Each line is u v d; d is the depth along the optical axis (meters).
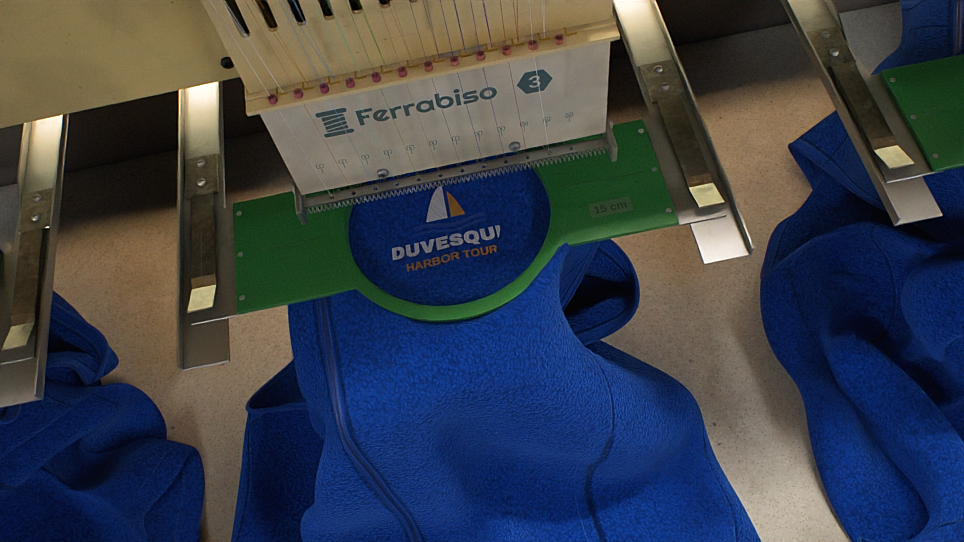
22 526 0.772
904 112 0.599
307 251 0.597
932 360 0.739
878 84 0.618
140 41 0.449
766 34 0.991
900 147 0.589
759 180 0.894
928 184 0.714
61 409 0.723
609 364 0.653
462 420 0.612
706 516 0.704
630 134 0.616
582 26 0.467
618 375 0.651
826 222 0.854
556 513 0.733
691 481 0.719
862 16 0.989
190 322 0.585
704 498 0.707
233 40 0.433
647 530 0.724
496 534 0.698
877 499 0.712
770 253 0.844
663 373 0.739
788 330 0.774
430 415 0.574
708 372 0.797
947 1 0.705
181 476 0.793
